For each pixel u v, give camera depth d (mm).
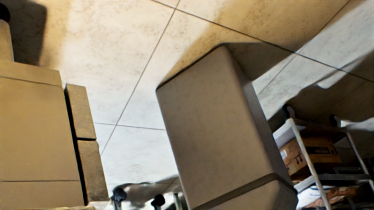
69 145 775
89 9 962
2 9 875
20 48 1018
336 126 1982
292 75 1569
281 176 1158
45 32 991
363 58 1603
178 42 1176
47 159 730
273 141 1350
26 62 1073
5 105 729
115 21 1023
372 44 1516
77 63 1136
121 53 1149
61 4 924
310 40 1371
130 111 1476
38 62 1086
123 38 1092
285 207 1188
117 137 1646
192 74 1279
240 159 1126
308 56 1465
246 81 1357
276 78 1555
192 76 1278
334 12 1255
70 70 1156
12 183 667
